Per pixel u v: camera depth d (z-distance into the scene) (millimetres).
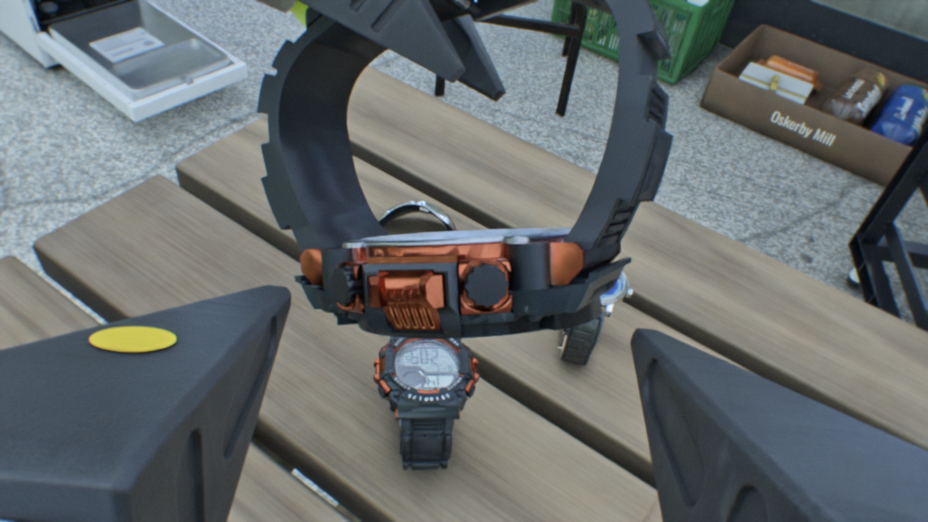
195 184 561
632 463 427
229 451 83
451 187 577
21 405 59
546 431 423
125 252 493
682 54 2127
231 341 82
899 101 2005
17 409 58
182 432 63
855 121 1971
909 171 1415
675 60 2158
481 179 588
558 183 594
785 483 65
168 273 483
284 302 105
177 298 468
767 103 2000
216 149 583
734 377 94
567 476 403
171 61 1780
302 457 405
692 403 87
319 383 432
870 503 62
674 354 101
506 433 420
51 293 461
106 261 485
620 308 500
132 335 78
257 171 568
